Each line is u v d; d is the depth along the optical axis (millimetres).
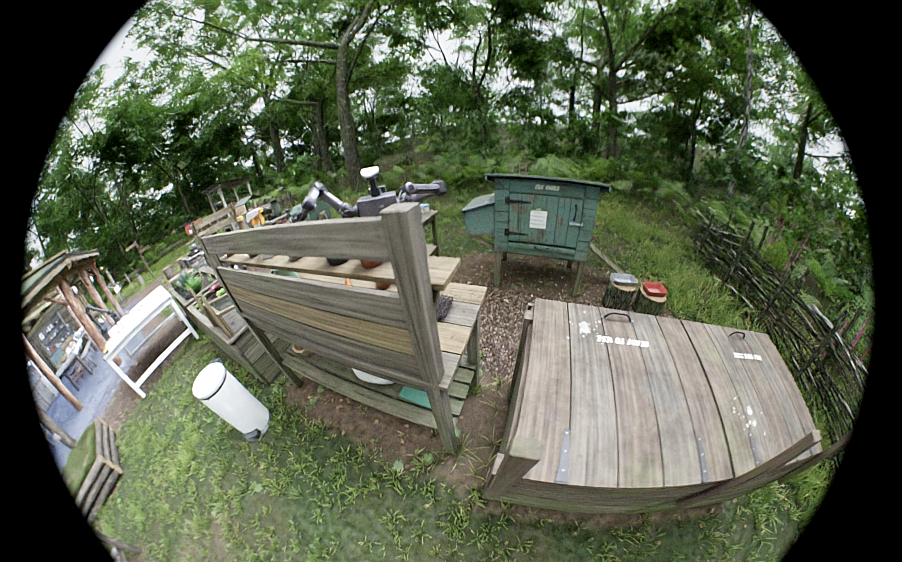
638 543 574
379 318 643
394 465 1200
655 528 602
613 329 892
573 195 1763
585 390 689
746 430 348
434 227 2860
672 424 503
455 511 961
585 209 1793
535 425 622
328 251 539
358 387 1324
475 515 934
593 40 8216
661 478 385
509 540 793
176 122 7026
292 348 1613
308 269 703
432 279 575
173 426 1142
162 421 1144
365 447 1296
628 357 762
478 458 1162
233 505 797
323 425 1416
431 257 673
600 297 2256
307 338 937
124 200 6948
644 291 1938
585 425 590
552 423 618
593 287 2483
